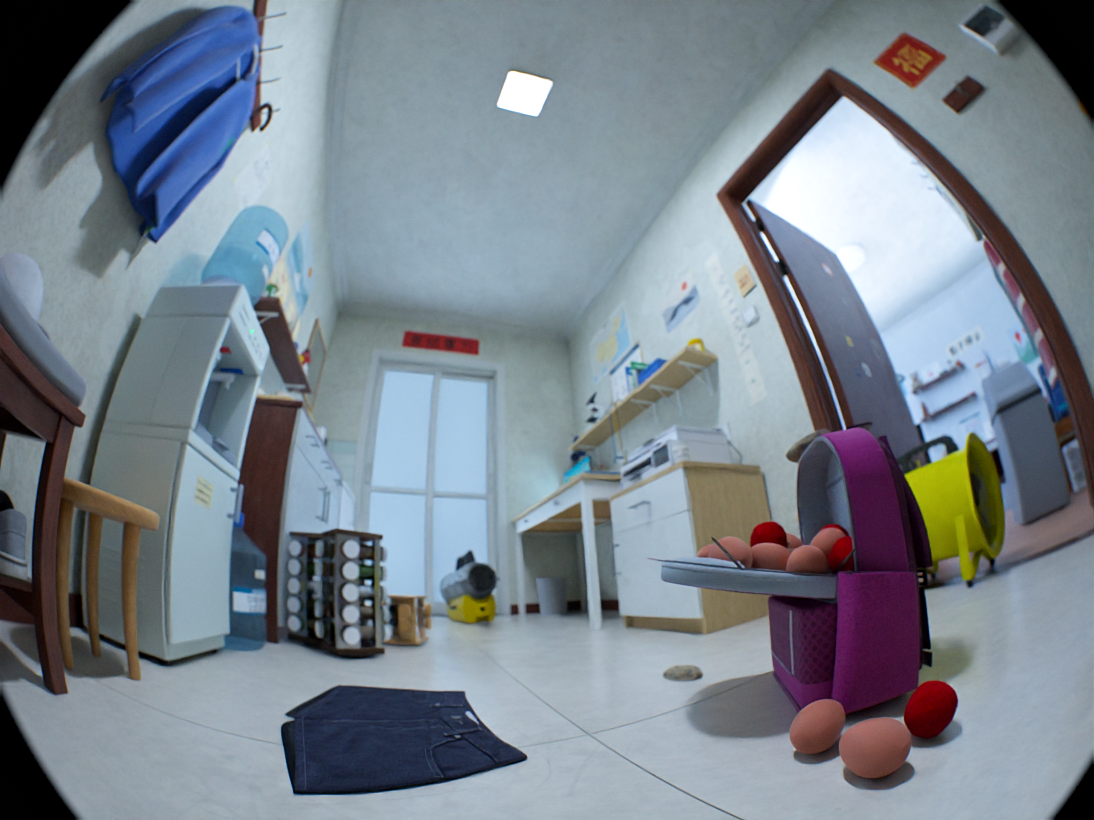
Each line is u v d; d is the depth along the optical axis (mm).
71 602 241
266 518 1002
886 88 669
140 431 473
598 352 3129
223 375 764
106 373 437
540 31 1168
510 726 481
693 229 2004
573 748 394
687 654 887
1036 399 841
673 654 915
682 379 2010
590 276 3059
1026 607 259
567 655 1058
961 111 408
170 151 365
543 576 2886
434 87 1415
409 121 1593
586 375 3323
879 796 132
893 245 2501
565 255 2819
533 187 2195
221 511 685
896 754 149
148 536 427
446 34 1110
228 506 726
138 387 490
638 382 2229
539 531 2891
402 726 429
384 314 3140
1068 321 307
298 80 853
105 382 438
